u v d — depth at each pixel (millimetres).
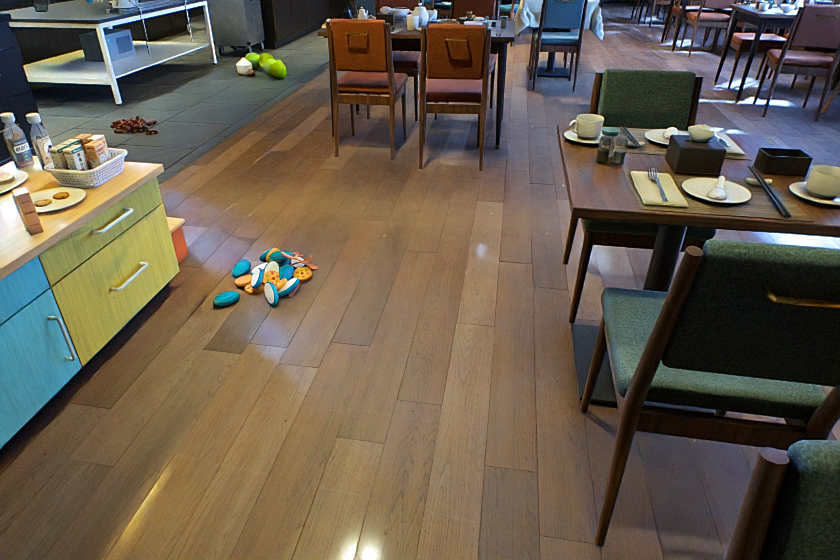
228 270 2552
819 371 1060
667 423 1246
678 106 2140
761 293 969
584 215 1353
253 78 5927
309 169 3643
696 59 6887
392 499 1522
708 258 947
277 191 3332
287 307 2301
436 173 3584
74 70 5172
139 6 5082
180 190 3343
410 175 3554
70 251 1772
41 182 2003
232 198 3243
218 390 1883
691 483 1566
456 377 1941
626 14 10730
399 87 3694
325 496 1529
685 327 1051
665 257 1709
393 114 3672
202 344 2093
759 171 1554
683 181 1484
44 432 1722
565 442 1693
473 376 1946
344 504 1508
